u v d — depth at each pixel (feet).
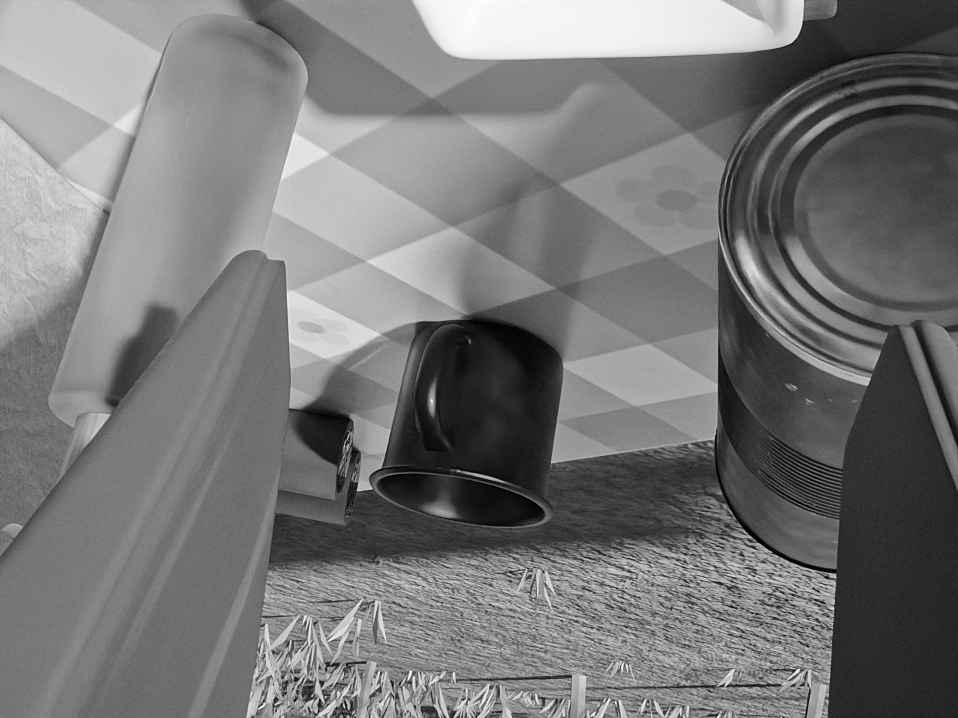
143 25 1.191
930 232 0.953
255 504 0.224
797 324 0.941
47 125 1.424
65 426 1.549
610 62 1.112
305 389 2.209
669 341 1.699
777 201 0.993
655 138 1.218
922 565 0.199
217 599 0.203
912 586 0.202
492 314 1.722
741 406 1.186
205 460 0.183
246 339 0.204
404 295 1.714
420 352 1.764
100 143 1.443
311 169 1.411
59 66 1.293
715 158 1.233
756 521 1.462
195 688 0.197
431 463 1.653
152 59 1.247
